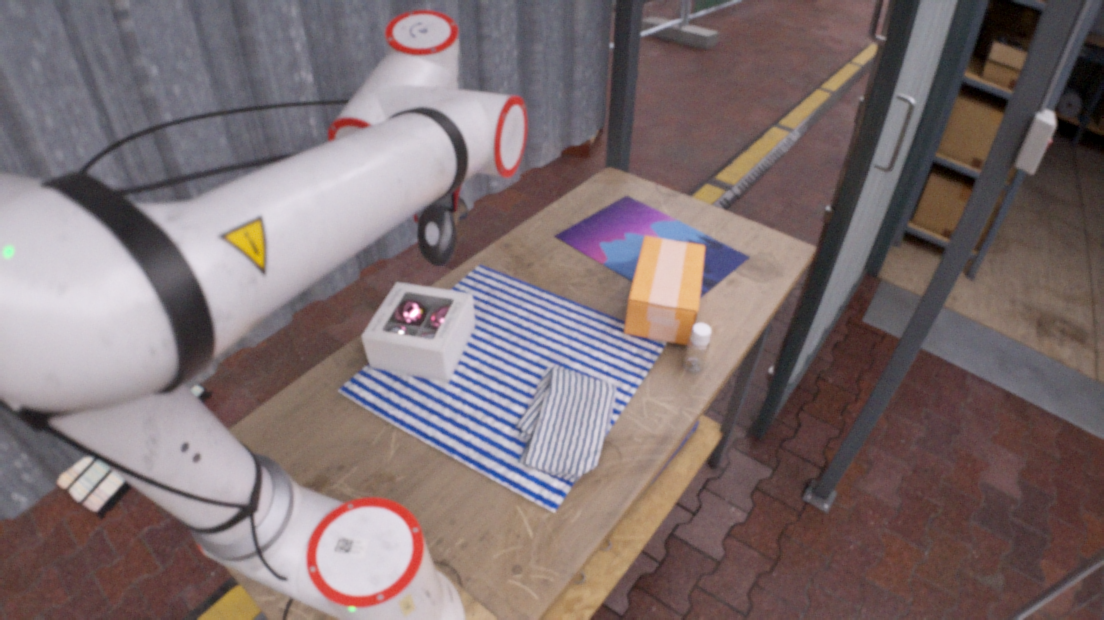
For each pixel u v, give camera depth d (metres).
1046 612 1.417
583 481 0.849
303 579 0.530
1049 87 0.855
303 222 0.309
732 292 1.172
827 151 3.601
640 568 1.609
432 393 0.962
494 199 3.053
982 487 1.769
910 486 1.789
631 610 1.517
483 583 0.730
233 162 0.752
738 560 1.622
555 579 0.736
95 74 0.560
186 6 0.601
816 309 1.534
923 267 2.680
